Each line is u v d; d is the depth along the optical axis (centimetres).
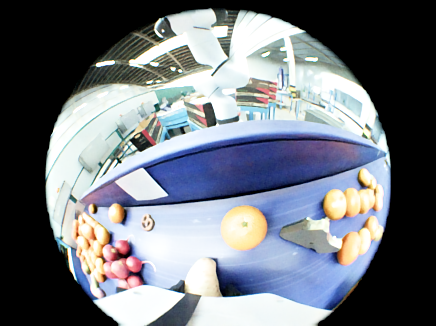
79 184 34.6
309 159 10.5
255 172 12.5
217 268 10.8
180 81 1505.2
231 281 9.2
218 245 12.9
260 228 9.5
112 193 15.5
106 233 14.0
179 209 17.7
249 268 10.0
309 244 7.6
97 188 13.2
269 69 638.9
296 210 12.9
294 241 9.6
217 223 14.9
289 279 7.1
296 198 14.0
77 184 31.4
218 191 15.8
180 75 1384.2
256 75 756.8
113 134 86.5
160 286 9.0
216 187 14.9
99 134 53.1
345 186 10.8
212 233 14.1
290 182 15.0
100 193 15.6
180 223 16.0
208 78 26.6
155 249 13.5
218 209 16.3
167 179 12.8
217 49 13.7
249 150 9.7
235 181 13.9
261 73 718.1
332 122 47.8
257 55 490.4
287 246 10.3
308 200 13.1
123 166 11.4
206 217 15.9
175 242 14.0
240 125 9.4
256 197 16.1
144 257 12.5
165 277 10.2
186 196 16.7
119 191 14.9
